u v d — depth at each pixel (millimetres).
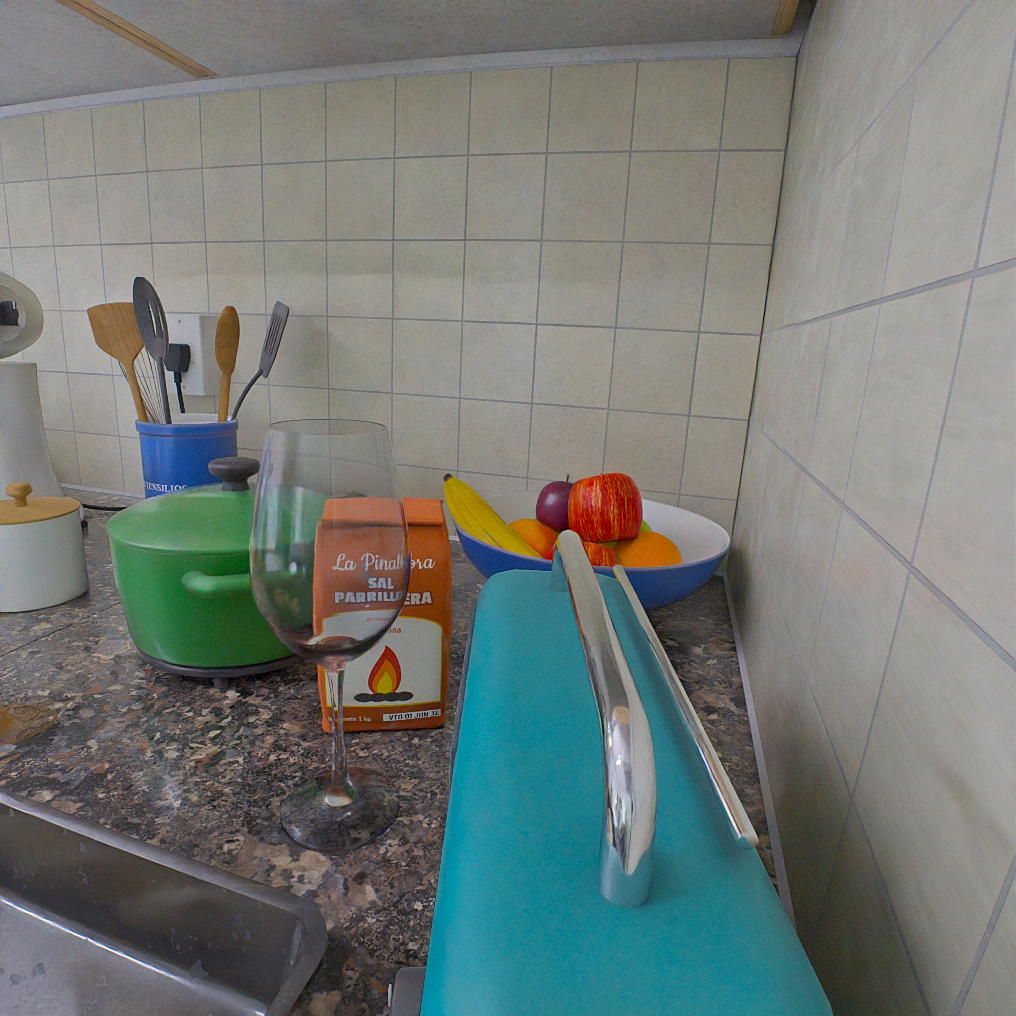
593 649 172
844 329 344
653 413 769
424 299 811
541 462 822
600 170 716
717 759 169
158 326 714
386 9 626
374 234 807
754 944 121
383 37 687
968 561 175
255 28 672
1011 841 136
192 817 347
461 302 799
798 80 615
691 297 724
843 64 408
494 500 745
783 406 516
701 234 705
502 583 313
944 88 225
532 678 220
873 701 235
